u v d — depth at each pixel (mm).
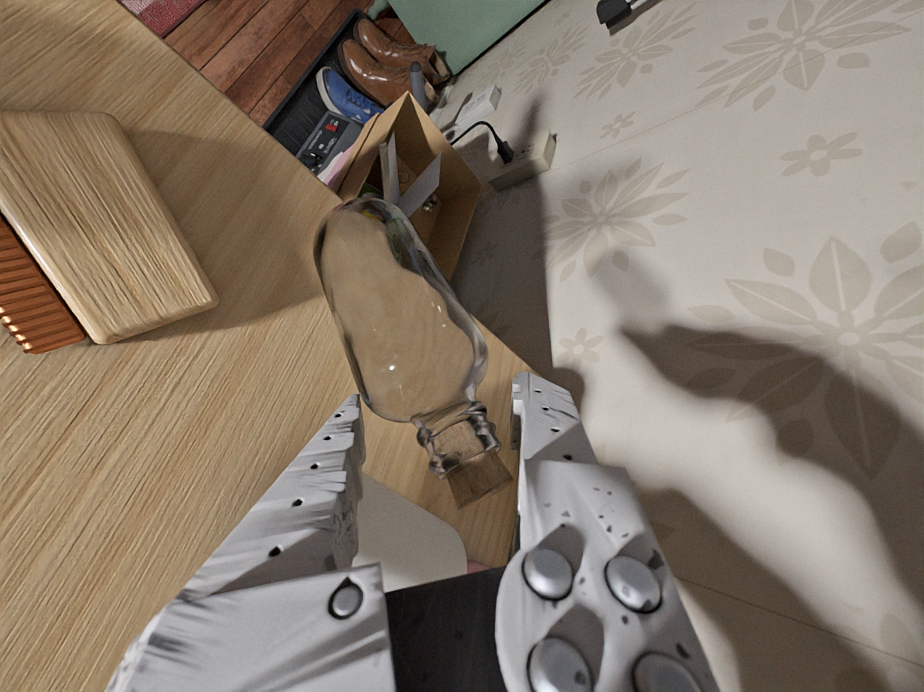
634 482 280
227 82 828
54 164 110
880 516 195
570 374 365
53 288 111
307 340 176
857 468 208
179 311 132
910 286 232
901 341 222
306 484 69
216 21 817
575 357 371
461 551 183
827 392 233
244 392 154
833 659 182
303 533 58
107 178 119
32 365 110
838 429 221
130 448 126
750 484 235
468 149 850
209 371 145
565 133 600
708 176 373
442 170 622
